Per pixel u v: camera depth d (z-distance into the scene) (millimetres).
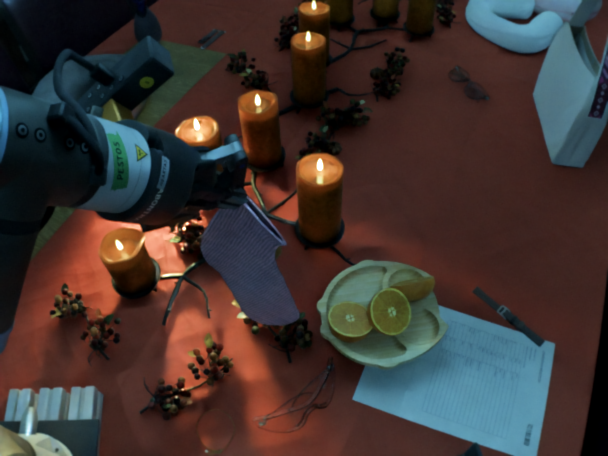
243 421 710
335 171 769
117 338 768
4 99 221
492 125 1097
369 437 691
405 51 1286
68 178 265
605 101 858
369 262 814
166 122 1126
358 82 1199
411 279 792
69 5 1310
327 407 721
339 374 752
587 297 816
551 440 671
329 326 723
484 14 1292
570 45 960
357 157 1036
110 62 1139
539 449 665
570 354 754
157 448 684
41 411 673
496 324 793
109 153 289
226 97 1175
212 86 1205
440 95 1165
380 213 943
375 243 901
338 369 757
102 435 694
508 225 919
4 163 223
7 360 767
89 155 273
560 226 915
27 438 572
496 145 1055
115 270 755
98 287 855
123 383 746
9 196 236
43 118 243
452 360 759
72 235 929
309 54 982
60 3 1283
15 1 1172
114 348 783
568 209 941
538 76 1124
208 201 444
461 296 829
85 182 278
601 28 1400
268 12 1436
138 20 1256
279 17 1414
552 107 1032
